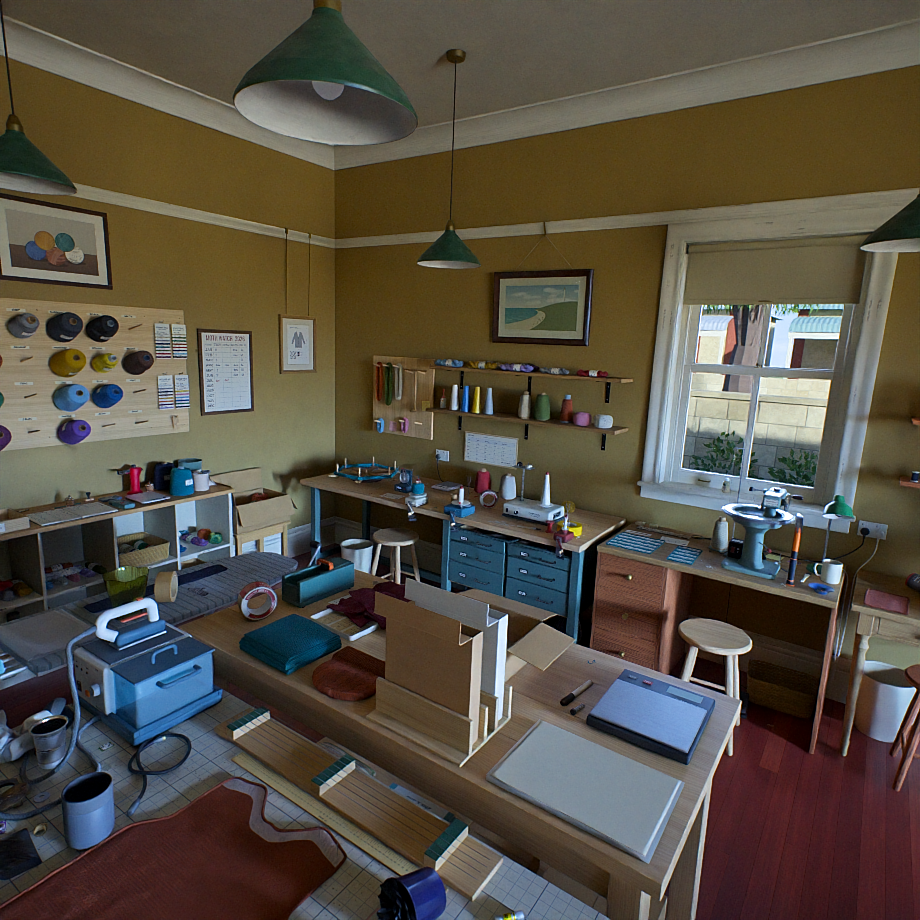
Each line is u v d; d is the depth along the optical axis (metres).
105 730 1.571
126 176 3.583
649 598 3.184
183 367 3.993
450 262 3.404
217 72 3.422
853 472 3.087
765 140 3.128
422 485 3.888
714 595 3.580
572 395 3.919
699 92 3.251
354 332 4.936
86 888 1.132
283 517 4.418
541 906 1.131
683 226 3.384
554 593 3.451
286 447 4.820
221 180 4.062
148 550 3.619
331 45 1.054
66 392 3.314
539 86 3.416
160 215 3.770
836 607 2.683
